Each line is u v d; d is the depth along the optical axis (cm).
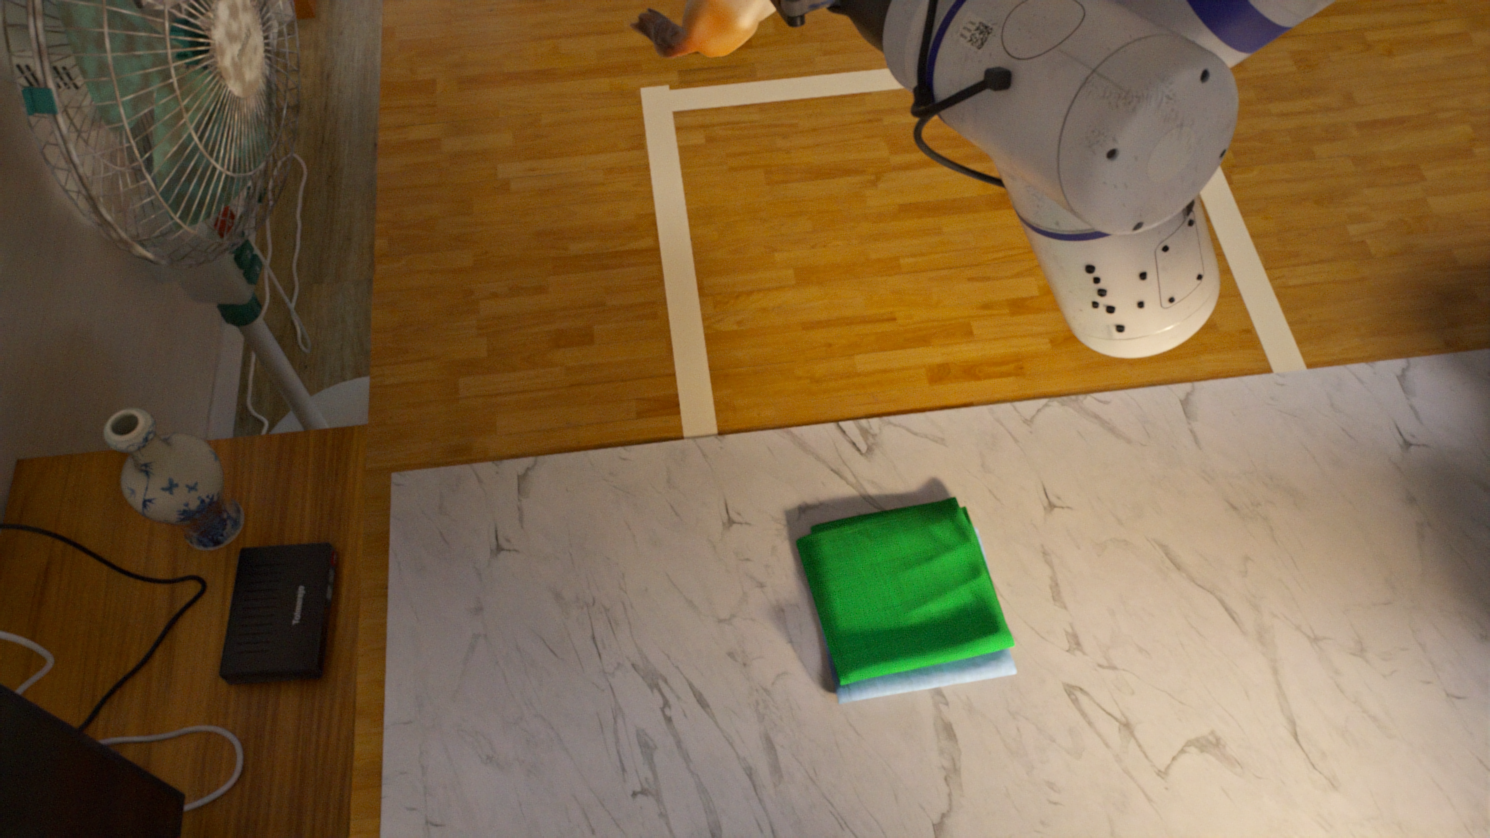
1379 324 110.4
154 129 125.5
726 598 97.8
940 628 95.3
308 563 135.8
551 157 121.8
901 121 123.7
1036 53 62.3
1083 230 68.9
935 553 98.6
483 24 131.4
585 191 119.6
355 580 138.0
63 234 163.7
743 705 93.4
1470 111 123.1
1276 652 95.0
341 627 135.2
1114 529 100.4
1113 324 76.1
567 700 93.8
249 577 135.1
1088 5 62.8
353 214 237.5
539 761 91.4
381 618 97.4
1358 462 103.3
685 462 104.1
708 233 116.7
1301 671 94.3
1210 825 88.6
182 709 130.8
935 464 103.7
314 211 238.0
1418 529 100.1
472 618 97.2
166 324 192.6
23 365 150.5
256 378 218.7
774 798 89.8
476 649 95.9
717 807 89.6
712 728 92.5
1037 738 91.8
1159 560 99.0
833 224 117.1
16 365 149.0
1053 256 72.5
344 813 125.1
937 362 109.0
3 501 143.2
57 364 158.5
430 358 109.9
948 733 92.1
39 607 136.9
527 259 115.4
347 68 257.4
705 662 95.1
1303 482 102.4
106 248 175.4
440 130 123.8
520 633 96.5
